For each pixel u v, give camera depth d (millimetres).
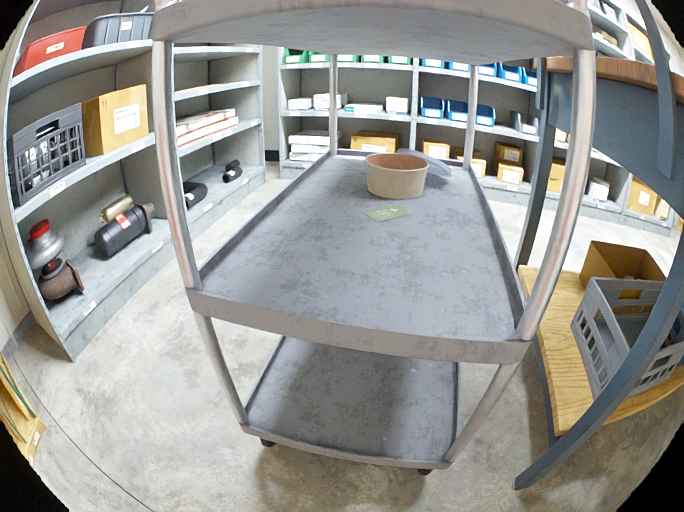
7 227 562
